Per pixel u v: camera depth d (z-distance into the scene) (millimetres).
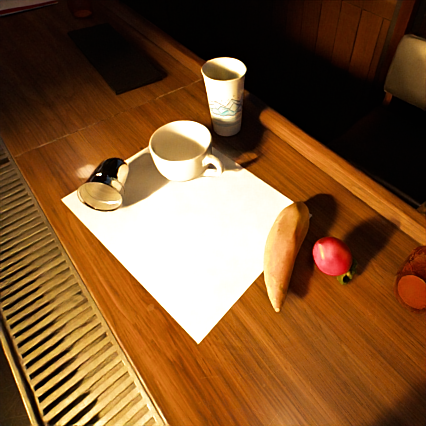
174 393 431
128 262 549
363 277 560
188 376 445
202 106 851
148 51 1021
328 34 1800
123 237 580
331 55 1850
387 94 1415
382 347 487
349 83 1845
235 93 699
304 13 1855
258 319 502
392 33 1536
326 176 713
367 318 514
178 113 825
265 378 450
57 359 477
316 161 737
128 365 453
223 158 729
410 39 1271
